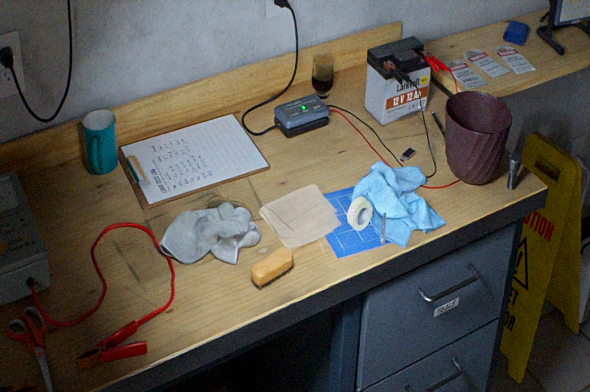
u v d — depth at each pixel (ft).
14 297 5.242
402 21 7.621
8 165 6.103
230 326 5.213
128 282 5.457
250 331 5.285
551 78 7.649
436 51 7.745
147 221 5.889
